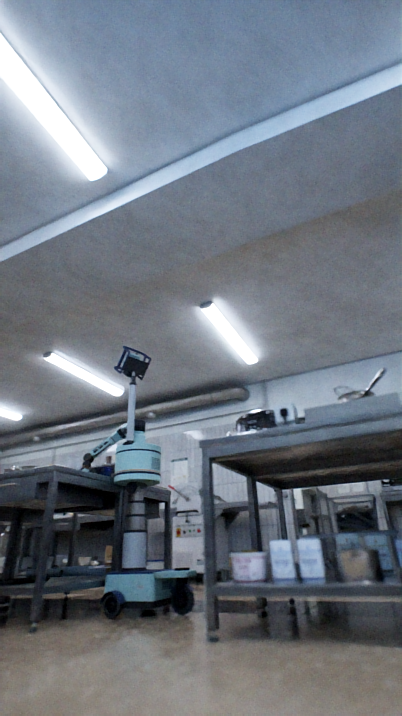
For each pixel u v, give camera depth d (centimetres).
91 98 221.7
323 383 556.1
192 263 351.0
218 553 487.6
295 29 195.9
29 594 203.1
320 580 154.3
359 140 232.2
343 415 177.6
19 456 776.0
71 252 307.8
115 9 186.0
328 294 402.1
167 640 161.6
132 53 202.6
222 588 161.9
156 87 217.8
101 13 187.2
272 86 219.6
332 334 477.9
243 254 343.0
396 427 156.4
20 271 325.7
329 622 185.5
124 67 208.2
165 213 276.2
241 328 456.7
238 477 557.1
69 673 121.0
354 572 151.5
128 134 241.4
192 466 596.6
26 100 215.5
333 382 550.2
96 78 212.5
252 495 236.2
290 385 577.4
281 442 175.1
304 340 488.9
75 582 228.1
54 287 346.6
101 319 427.9
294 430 173.8
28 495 230.6
